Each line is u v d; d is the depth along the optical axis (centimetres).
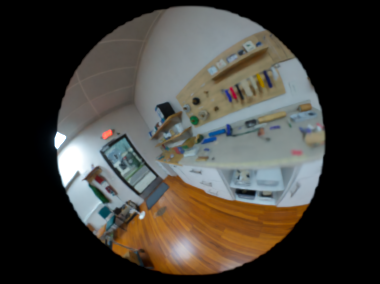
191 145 113.3
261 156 28.7
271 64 20.7
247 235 28.1
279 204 26.3
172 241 50.7
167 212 107.3
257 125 48.6
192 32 31.1
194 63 57.7
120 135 167.4
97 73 38.5
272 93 34.5
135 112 208.2
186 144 107.6
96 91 63.5
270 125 39.6
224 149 55.5
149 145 227.3
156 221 92.4
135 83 135.8
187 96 87.9
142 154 205.2
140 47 55.8
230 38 24.2
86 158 85.1
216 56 43.1
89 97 56.4
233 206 69.1
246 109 59.4
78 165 60.8
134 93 167.8
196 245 39.8
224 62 38.9
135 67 92.5
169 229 71.8
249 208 54.1
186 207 104.1
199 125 105.6
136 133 203.9
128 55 56.5
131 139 189.4
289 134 21.9
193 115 101.2
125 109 184.6
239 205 65.5
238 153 42.2
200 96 78.6
